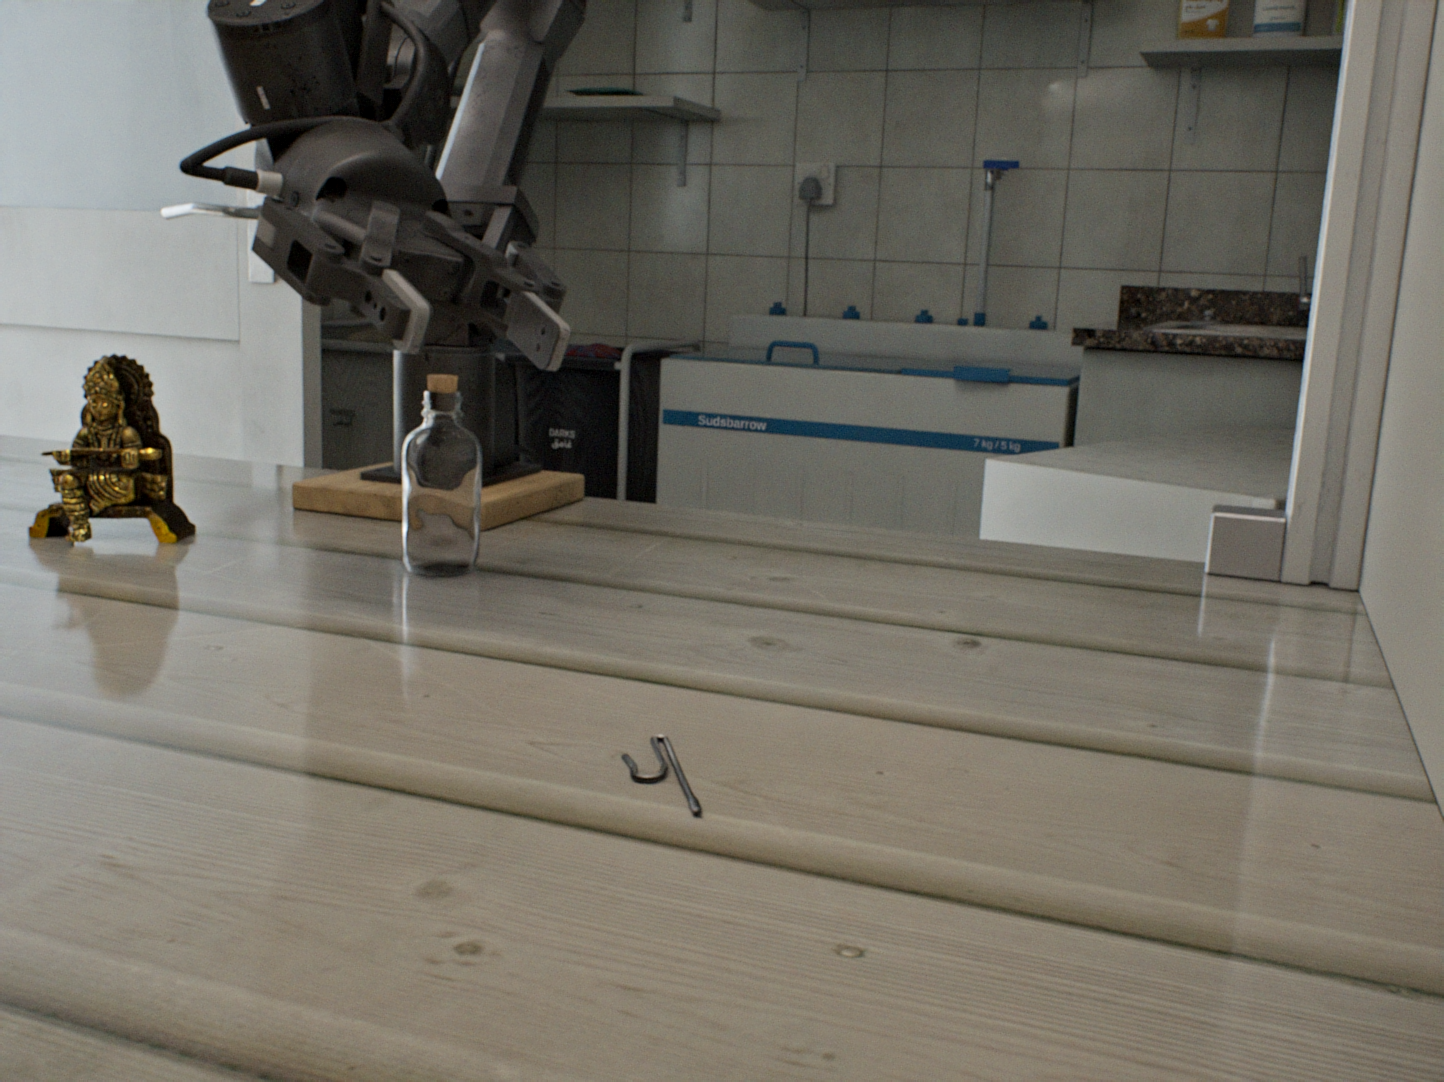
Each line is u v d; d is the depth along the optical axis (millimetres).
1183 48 2580
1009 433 2538
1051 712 532
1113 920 362
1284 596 748
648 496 3098
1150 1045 303
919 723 513
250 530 810
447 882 368
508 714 504
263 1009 303
